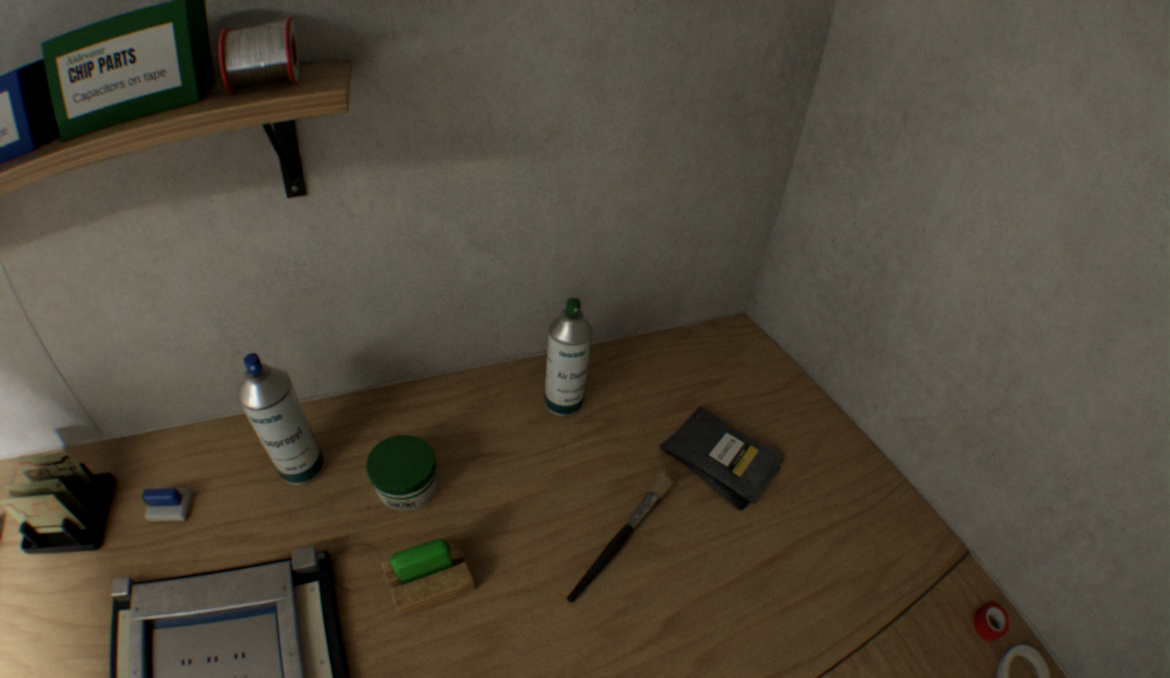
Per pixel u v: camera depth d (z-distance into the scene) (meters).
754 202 0.803
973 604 0.488
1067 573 0.408
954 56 0.465
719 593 0.515
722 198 0.769
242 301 0.545
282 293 0.566
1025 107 0.402
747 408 0.763
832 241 0.740
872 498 0.633
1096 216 0.355
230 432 0.608
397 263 0.614
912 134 0.559
